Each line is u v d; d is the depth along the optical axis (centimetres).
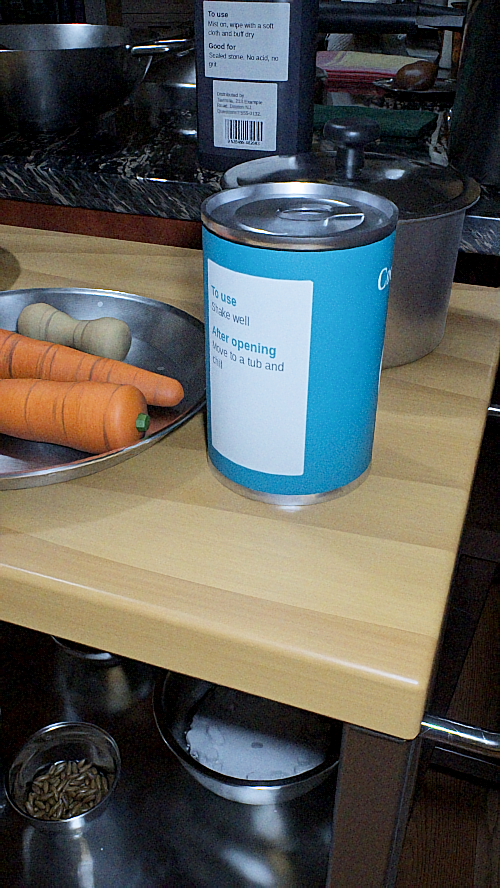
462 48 60.8
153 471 34.7
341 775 29.0
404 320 41.4
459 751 90.7
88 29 84.9
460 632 81.9
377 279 28.8
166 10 456.4
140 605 27.9
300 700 27.2
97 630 29.1
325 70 104.7
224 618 27.2
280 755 56.2
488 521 72.0
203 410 39.3
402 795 29.1
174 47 69.3
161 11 456.4
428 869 108.5
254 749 56.7
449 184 41.5
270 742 57.2
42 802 54.3
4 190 66.8
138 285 53.4
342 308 28.4
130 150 70.1
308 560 29.8
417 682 25.1
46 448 35.8
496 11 55.0
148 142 72.9
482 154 59.4
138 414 34.3
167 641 28.0
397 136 75.2
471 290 53.0
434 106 89.6
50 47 85.5
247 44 57.8
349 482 33.2
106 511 32.3
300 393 29.9
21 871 51.6
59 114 72.0
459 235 42.0
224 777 50.1
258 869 51.8
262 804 52.7
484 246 55.6
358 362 30.1
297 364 29.2
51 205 68.4
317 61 111.6
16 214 70.1
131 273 55.3
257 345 29.2
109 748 55.9
